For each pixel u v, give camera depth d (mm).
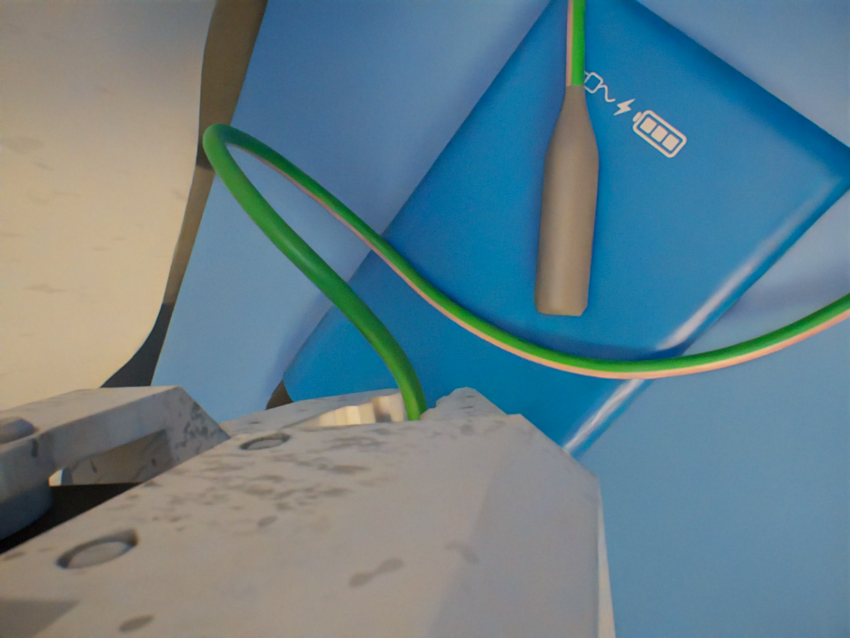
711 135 127
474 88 160
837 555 129
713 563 140
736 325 135
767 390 133
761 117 123
